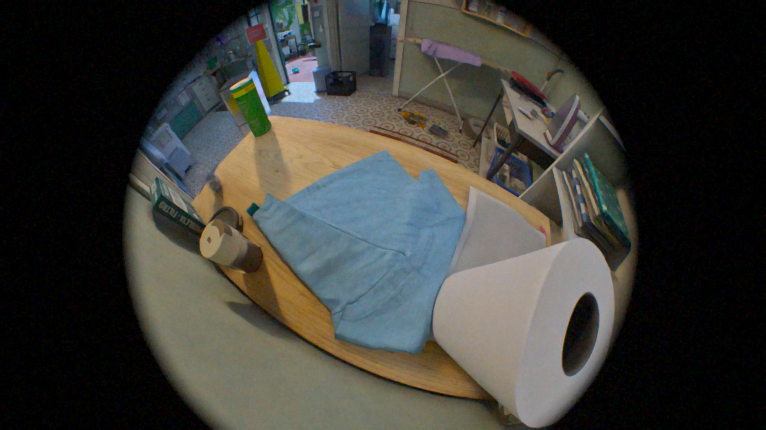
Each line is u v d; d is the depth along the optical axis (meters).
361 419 0.100
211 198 0.316
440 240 0.275
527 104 0.668
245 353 0.111
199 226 0.262
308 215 0.292
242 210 0.304
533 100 0.700
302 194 0.318
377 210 0.310
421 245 0.265
